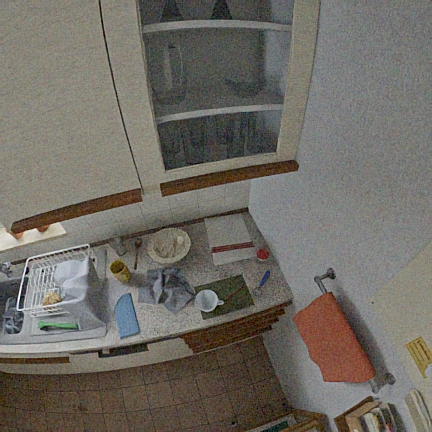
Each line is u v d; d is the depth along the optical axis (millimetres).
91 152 486
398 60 251
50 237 999
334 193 558
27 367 978
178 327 850
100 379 1330
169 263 1014
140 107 450
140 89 420
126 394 1272
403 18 191
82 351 825
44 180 485
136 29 323
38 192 500
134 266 1055
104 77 374
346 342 482
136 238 1182
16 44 236
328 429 704
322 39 403
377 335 452
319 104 512
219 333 1001
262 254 1025
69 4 231
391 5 195
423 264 305
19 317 928
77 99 384
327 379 583
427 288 296
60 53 299
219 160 633
